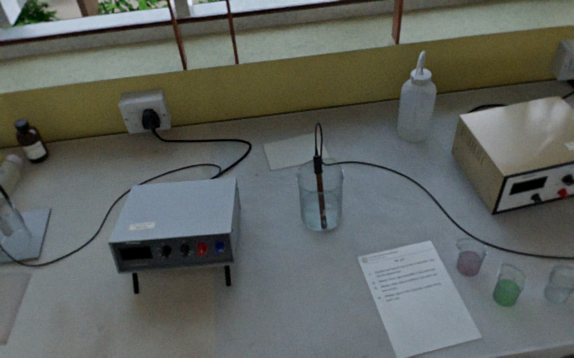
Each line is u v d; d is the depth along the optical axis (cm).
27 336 92.2
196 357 87.7
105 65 123.5
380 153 119.4
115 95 122.7
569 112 106.9
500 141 102.2
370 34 126.0
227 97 126.9
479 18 128.1
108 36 128.0
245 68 121.7
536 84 133.6
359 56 123.3
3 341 91.7
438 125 124.8
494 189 100.3
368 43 123.3
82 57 126.6
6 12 128.6
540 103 109.4
